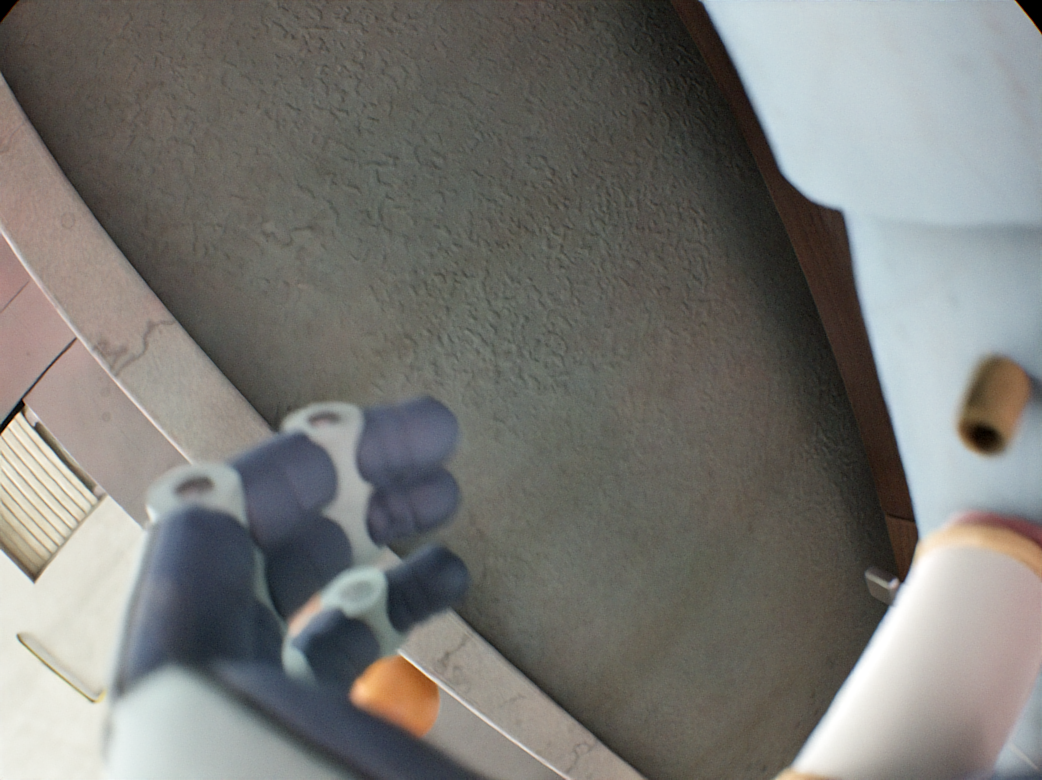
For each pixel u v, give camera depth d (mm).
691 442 393
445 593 110
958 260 66
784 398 444
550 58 302
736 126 383
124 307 191
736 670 464
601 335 343
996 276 62
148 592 58
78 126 191
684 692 431
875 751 66
